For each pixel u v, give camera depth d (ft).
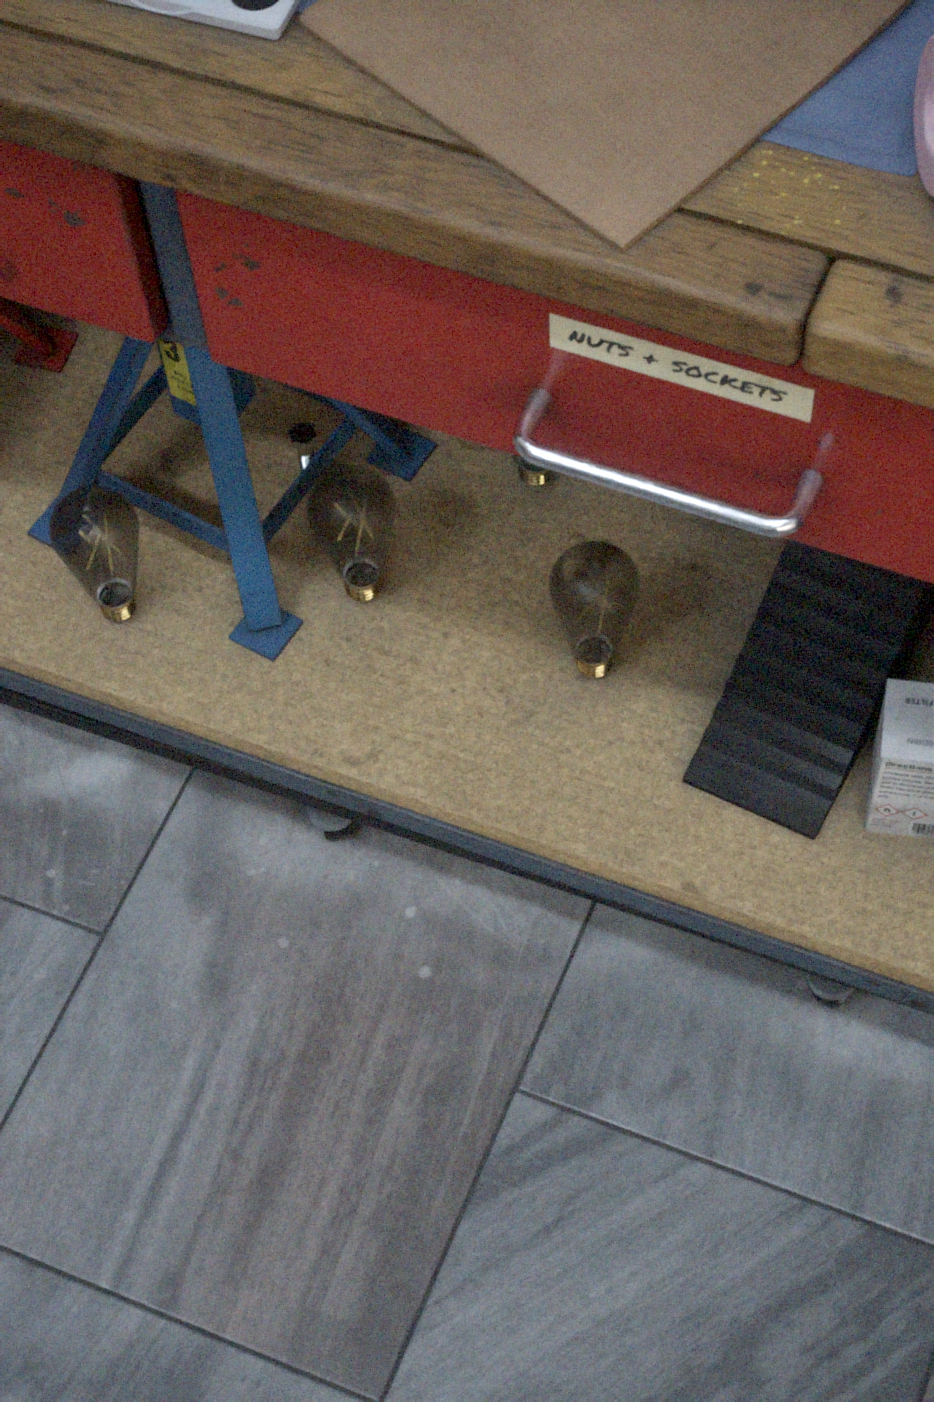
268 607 5.460
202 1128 5.639
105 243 3.888
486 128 3.464
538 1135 5.593
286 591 5.581
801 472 3.652
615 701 5.384
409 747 5.345
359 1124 5.627
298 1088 5.681
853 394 3.445
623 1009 5.751
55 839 6.064
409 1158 5.577
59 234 3.919
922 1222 5.444
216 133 3.504
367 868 5.981
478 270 3.456
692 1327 5.341
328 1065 5.708
